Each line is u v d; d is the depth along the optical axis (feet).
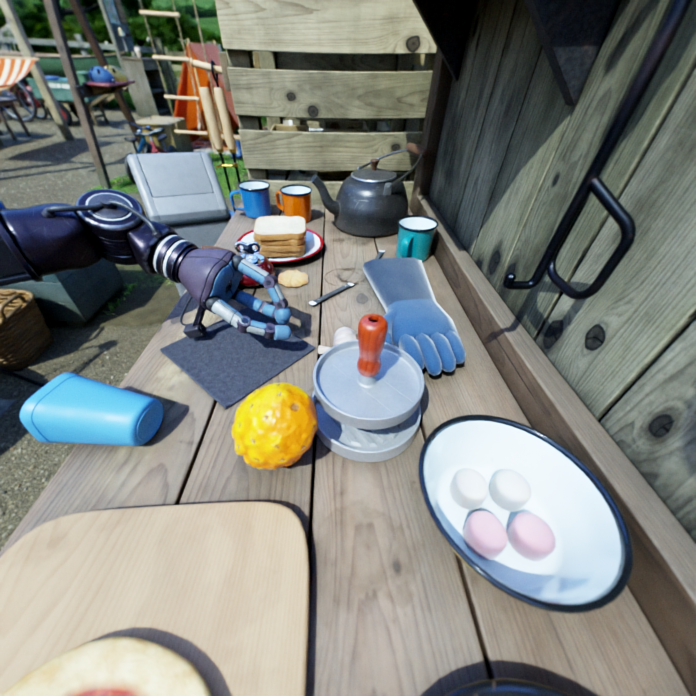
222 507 0.995
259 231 2.282
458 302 1.973
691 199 0.877
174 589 0.854
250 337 1.673
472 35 2.202
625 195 1.054
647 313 0.976
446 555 0.961
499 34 1.854
